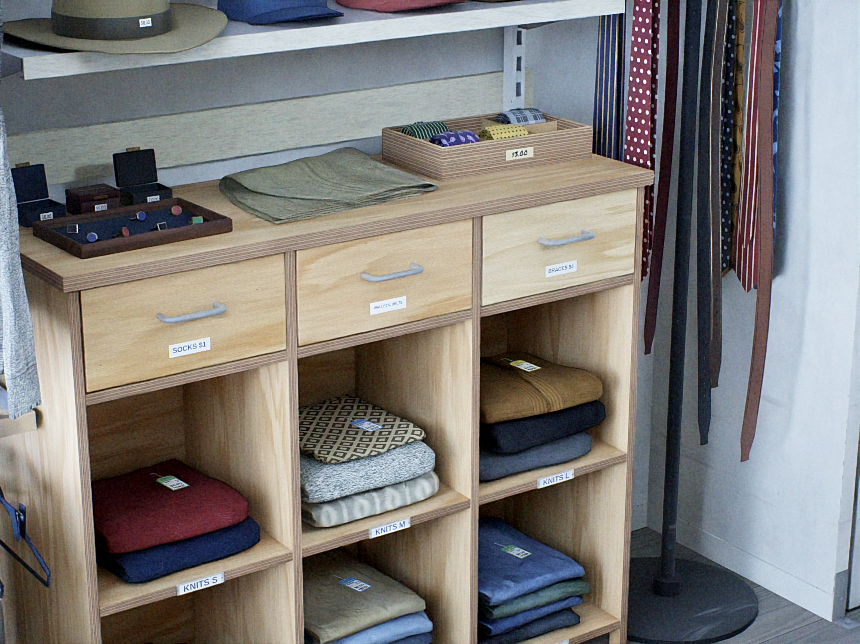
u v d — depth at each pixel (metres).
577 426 3.223
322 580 3.221
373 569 3.286
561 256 3.073
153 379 2.663
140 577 2.764
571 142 3.188
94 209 2.826
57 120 2.928
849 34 3.267
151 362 2.649
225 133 3.097
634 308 3.212
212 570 2.832
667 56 3.451
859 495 3.552
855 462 3.500
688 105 3.328
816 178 3.400
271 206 2.858
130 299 2.600
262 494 2.954
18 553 2.919
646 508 4.007
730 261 3.558
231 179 2.961
